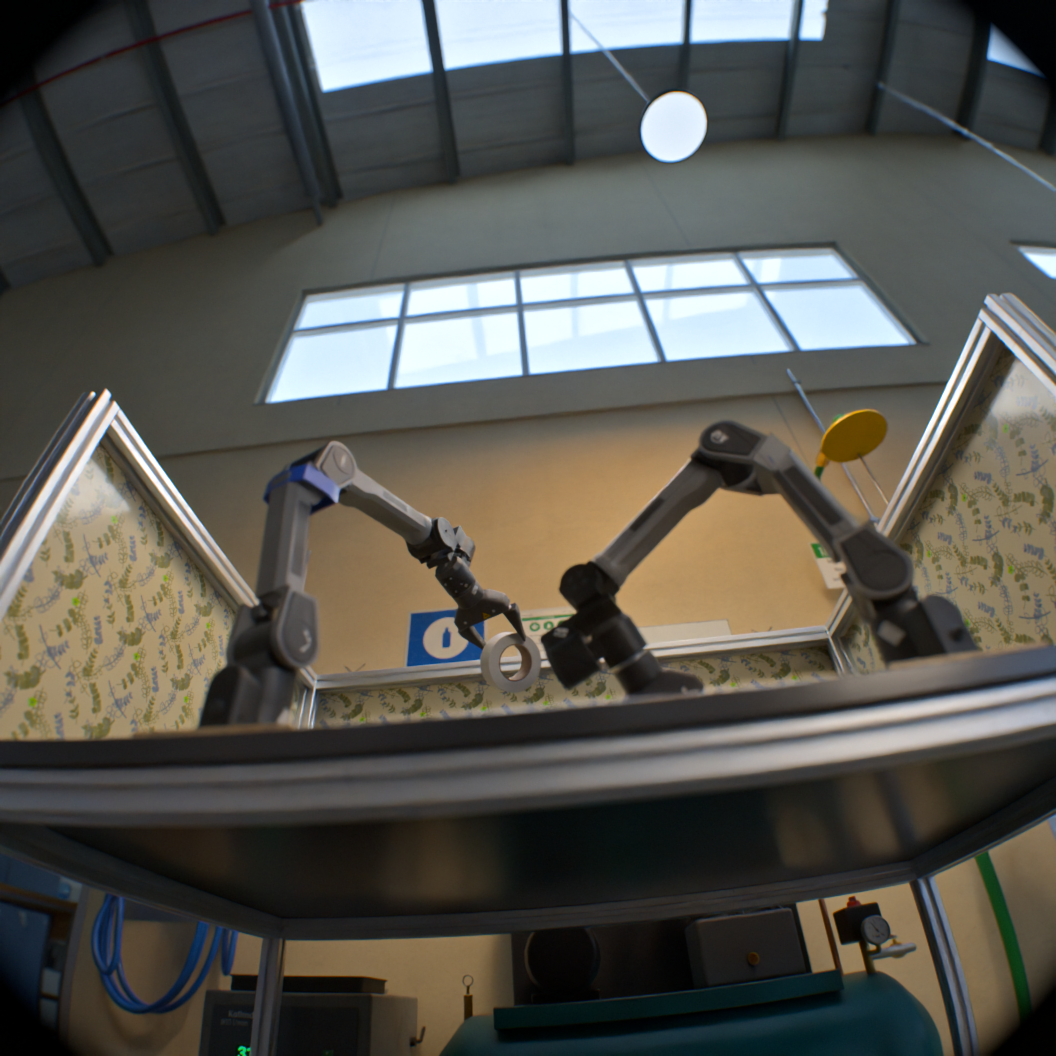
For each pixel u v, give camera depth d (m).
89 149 4.500
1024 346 0.772
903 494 1.137
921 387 3.055
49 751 0.485
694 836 0.762
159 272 4.826
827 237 4.244
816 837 0.844
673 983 1.426
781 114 5.604
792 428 2.912
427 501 2.781
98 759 0.478
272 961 1.137
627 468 2.819
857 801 0.701
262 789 0.473
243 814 0.458
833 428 2.117
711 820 0.702
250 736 0.483
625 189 5.043
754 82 5.387
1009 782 0.731
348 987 1.234
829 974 1.200
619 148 5.647
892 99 5.710
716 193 4.879
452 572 1.065
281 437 3.142
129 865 0.778
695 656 1.543
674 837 0.757
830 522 0.670
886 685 0.461
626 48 4.970
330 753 0.470
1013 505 0.873
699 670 1.533
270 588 0.659
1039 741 0.601
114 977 1.585
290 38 4.206
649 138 2.154
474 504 2.745
